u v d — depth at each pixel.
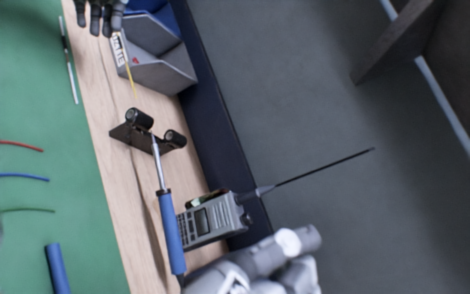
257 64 0.687
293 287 0.175
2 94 0.325
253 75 0.688
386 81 0.575
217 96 0.679
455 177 0.513
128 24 0.578
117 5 0.395
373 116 0.578
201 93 0.697
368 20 0.598
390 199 0.552
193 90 0.707
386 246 0.546
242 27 0.712
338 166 0.595
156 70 0.568
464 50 0.386
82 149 0.396
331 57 0.621
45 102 0.374
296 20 0.660
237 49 0.711
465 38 0.373
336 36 0.621
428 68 0.546
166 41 0.664
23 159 0.317
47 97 0.380
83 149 0.398
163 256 0.451
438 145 0.528
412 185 0.539
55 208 0.327
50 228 0.312
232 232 0.436
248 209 0.623
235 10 0.724
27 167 0.317
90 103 0.451
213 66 0.733
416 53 0.516
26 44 0.382
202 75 0.701
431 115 0.537
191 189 0.601
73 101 0.417
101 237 0.365
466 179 0.506
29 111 0.347
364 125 0.583
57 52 0.427
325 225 0.594
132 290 0.375
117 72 0.543
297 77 0.646
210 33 0.746
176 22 0.702
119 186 0.432
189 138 0.687
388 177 0.557
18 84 0.348
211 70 0.698
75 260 0.322
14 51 0.361
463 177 0.508
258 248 0.188
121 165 0.454
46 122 0.363
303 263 0.202
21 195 0.299
